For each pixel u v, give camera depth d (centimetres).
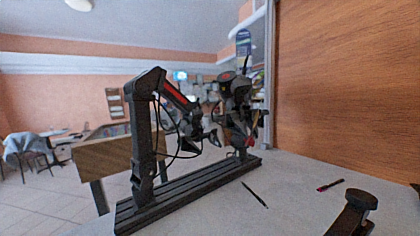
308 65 61.7
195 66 490.8
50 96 330.7
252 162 61.3
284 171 58.8
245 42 251.0
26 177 245.2
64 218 144.7
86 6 226.9
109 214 44.2
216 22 324.8
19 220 147.6
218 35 395.8
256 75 313.7
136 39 373.8
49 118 334.9
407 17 39.3
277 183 51.6
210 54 542.7
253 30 267.0
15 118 307.2
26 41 300.4
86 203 164.3
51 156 232.8
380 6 42.8
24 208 165.6
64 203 167.9
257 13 219.6
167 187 49.3
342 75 52.9
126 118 421.0
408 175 43.9
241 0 256.1
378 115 47.0
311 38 59.1
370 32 45.4
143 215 38.0
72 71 344.7
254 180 54.6
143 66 404.7
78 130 366.2
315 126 63.6
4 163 274.1
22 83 305.6
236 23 337.8
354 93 51.0
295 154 73.0
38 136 221.1
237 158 63.2
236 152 62.9
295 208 40.1
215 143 48.0
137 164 38.8
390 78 43.6
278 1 67.7
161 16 282.2
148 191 41.0
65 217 145.9
